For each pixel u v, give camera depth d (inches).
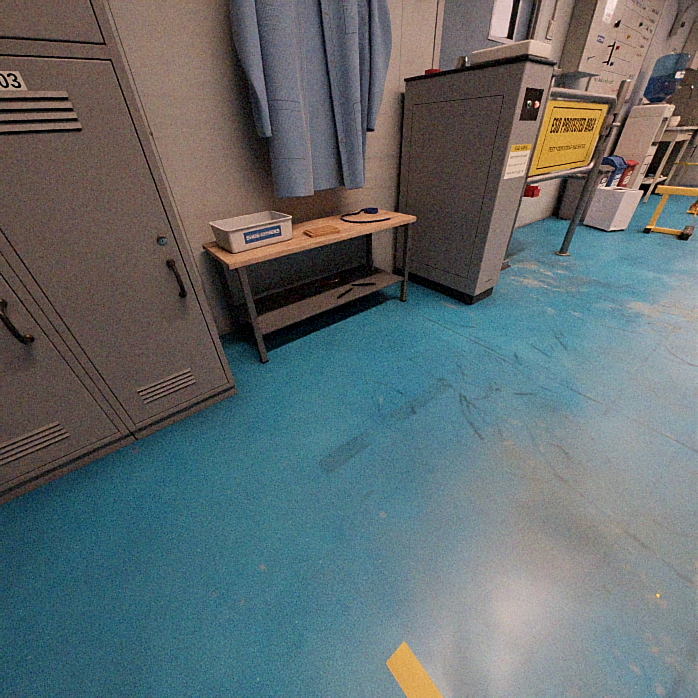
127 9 32.02
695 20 126.92
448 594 23.82
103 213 25.61
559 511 28.65
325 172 51.10
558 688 19.40
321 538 27.55
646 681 19.40
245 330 57.84
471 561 25.61
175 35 35.22
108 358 30.88
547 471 32.06
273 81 38.15
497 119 45.35
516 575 24.65
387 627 22.33
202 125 40.77
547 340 51.67
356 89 44.58
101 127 23.22
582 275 73.45
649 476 31.08
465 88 47.12
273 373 47.07
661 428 35.92
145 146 25.35
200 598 24.13
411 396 41.95
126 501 30.96
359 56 44.90
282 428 38.16
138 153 25.27
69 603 24.00
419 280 71.51
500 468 32.58
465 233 57.00
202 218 45.91
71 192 23.82
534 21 70.27
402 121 59.94
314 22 40.20
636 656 20.40
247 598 24.05
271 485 31.95
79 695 19.79
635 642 20.98
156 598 24.19
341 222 54.14
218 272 49.37
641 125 120.61
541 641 21.31
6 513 30.18
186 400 38.64
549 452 33.93
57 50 20.19
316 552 26.63
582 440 35.04
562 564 25.12
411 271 71.90
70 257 25.55
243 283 40.93
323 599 23.86
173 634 22.34
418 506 29.61
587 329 54.00
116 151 24.37
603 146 69.80
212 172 44.00
